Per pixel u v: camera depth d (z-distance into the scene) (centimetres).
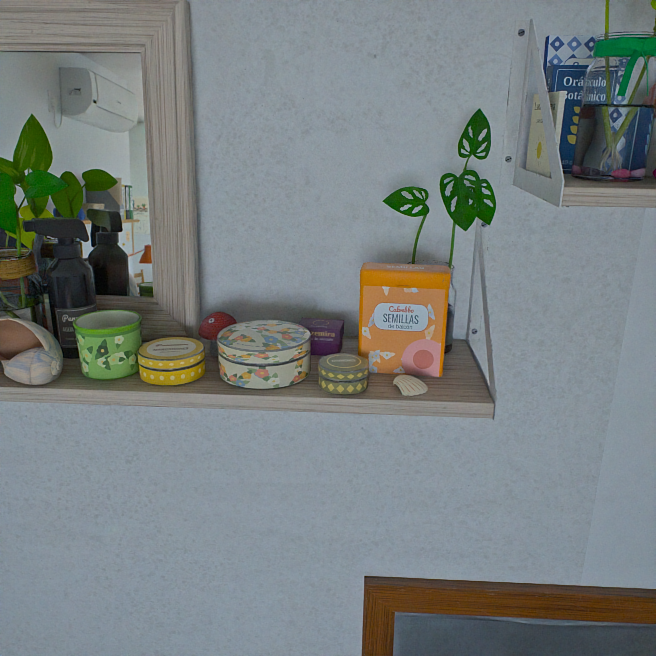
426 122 78.4
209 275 86.1
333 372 68.5
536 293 84.7
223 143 80.4
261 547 100.0
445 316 71.9
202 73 77.8
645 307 84.5
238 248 84.7
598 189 60.7
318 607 103.2
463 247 83.2
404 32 75.3
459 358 80.2
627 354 86.8
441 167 80.0
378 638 100.5
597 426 90.4
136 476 96.9
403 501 96.0
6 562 103.4
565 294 84.5
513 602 97.7
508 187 80.4
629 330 85.7
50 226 73.5
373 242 83.5
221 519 98.7
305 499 96.7
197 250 82.5
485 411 68.1
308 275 85.4
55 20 74.7
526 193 80.5
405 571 100.1
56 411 94.0
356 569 100.4
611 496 94.0
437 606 98.6
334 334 79.0
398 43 75.7
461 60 75.9
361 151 79.9
